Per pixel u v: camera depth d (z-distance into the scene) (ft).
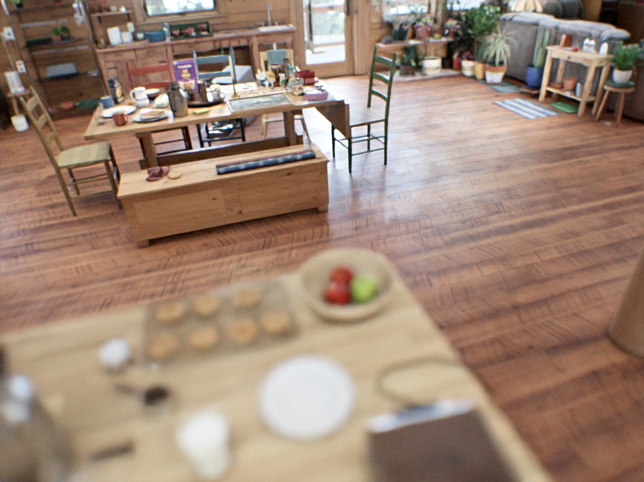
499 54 21.615
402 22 23.823
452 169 13.638
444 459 2.431
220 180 10.326
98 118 11.510
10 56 19.449
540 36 19.040
